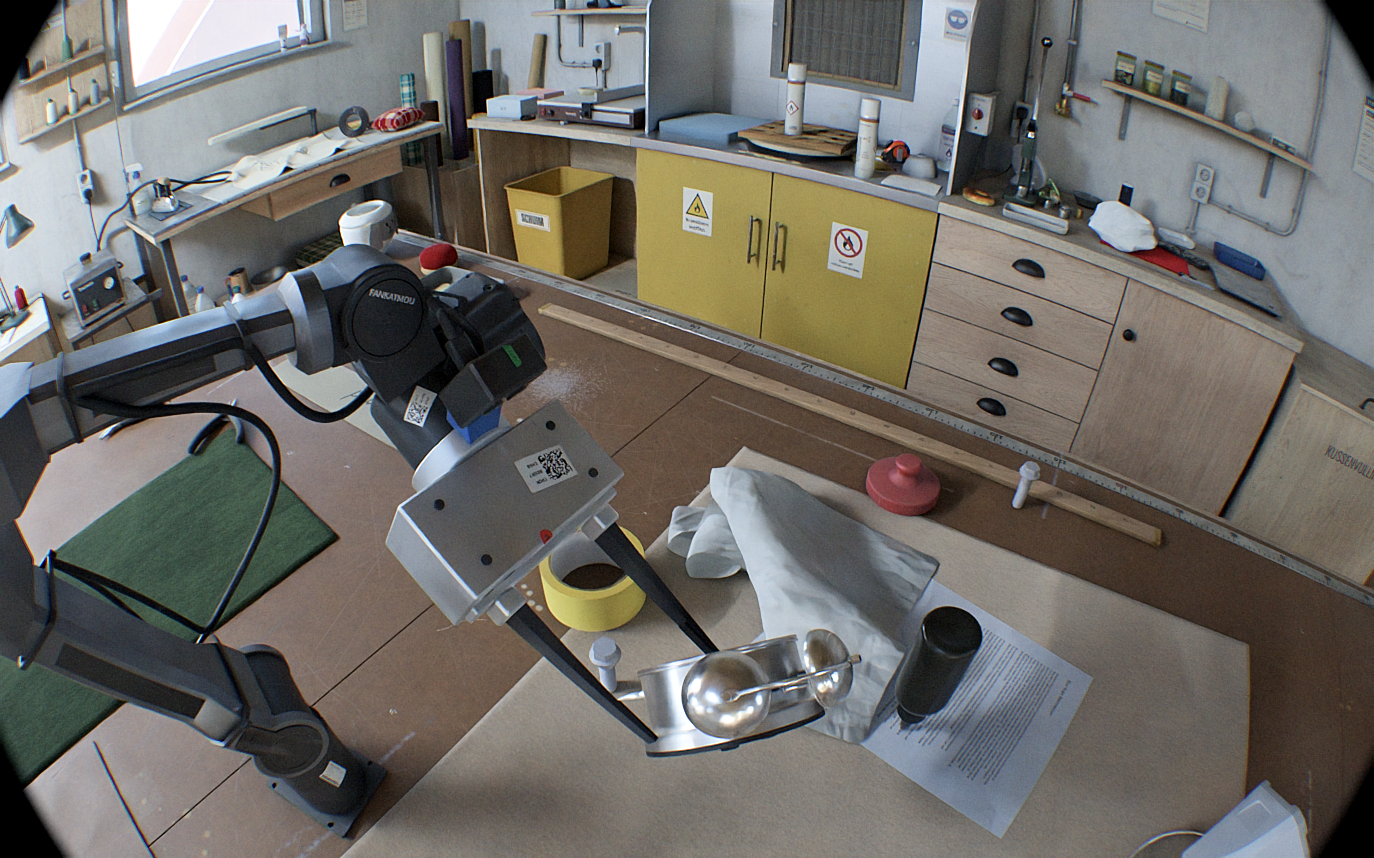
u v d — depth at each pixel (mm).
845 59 2208
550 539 384
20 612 197
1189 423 1625
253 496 736
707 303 2480
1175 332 1545
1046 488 784
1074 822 437
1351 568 1344
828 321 2228
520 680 570
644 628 625
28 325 1525
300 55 2514
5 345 1407
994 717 536
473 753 504
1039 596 651
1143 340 1619
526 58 3113
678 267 2472
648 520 745
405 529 338
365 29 2750
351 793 440
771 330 2378
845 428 891
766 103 2460
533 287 1219
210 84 2177
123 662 261
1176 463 1703
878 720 542
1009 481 795
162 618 563
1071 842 422
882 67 2143
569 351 1033
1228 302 1410
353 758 463
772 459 833
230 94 2292
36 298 1730
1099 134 1889
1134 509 760
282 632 582
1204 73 1529
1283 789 403
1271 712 482
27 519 645
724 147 2144
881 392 962
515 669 580
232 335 271
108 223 1999
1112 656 578
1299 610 588
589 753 514
